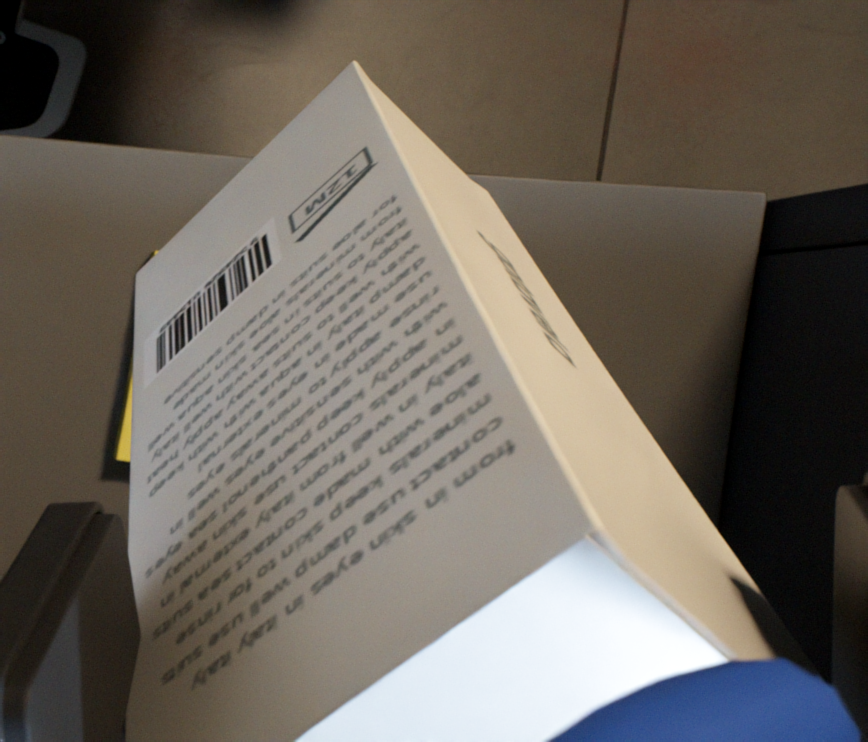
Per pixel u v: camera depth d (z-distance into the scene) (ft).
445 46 3.705
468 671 0.349
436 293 0.470
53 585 0.403
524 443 0.372
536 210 1.635
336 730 0.362
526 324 0.487
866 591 0.378
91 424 1.626
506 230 0.685
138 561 0.520
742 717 0.190
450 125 3.725
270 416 0.507
